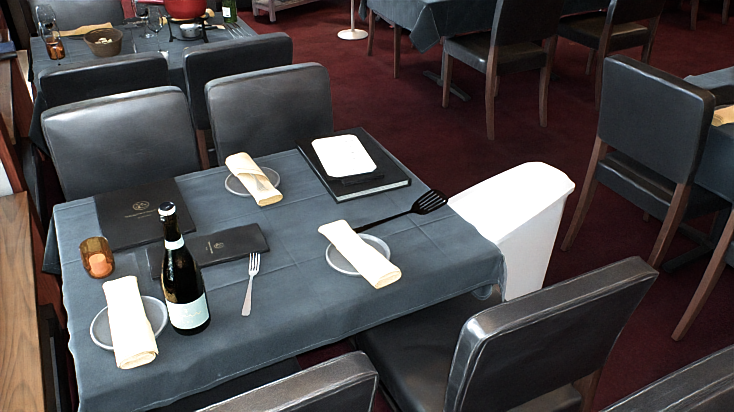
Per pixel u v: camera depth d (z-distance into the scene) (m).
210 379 1.319
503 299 1.685
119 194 1.802
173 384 1.279
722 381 1.007
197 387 1.308
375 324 1.480
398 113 4.032
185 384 1.291
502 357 1.195
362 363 1.052
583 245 2.836
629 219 3.011
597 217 3.026
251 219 1.716
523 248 2.050
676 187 2.233
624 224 2.975
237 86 2.100
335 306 1.423
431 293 1.529
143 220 1.691
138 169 2.057
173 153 2.095
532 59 3.615
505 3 3.274
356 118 3.970
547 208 2.005
